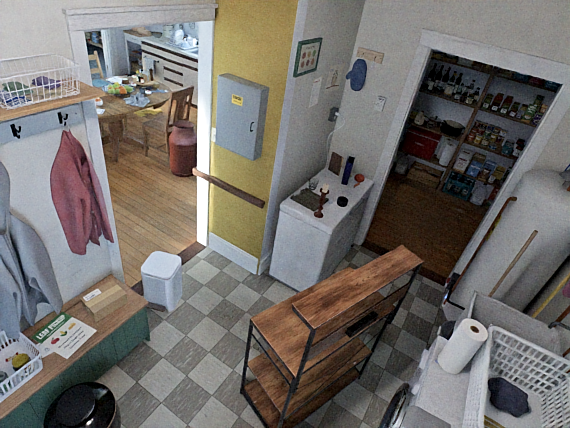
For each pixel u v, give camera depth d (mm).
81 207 1940
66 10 1555
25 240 1767
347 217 2968
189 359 2570
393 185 5067
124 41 6662
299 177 3197
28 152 1707
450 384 1692
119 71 6803
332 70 2834
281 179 2878
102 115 3850
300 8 2080
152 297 2785
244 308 3001
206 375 2494
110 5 1746
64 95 1518
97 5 1693
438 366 1762
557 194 2252
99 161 2052
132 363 2484
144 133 4531
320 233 2751
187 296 3015
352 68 3060
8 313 1816
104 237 2262
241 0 2213
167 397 2336
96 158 2026
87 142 1956
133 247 3379
